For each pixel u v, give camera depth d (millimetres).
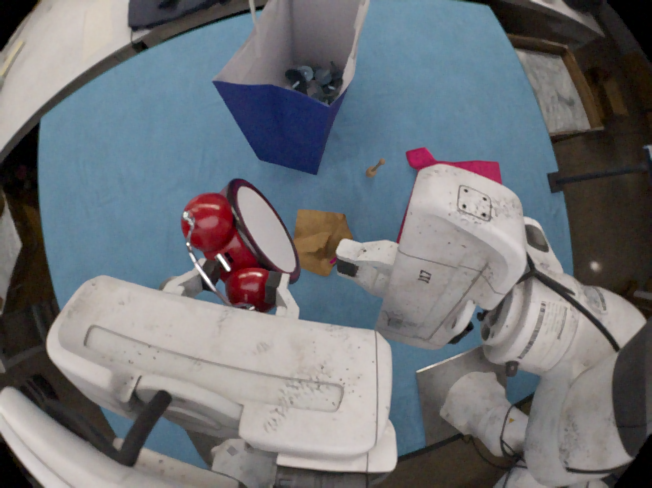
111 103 534
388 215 595
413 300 204
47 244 539
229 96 279
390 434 119
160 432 588
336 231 551
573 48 961
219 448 577
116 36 520
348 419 111
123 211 555
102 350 111
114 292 139
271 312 590
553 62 874
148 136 549
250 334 140
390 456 109
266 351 134
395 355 614
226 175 568
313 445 100
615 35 1517
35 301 977
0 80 438
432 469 1645
